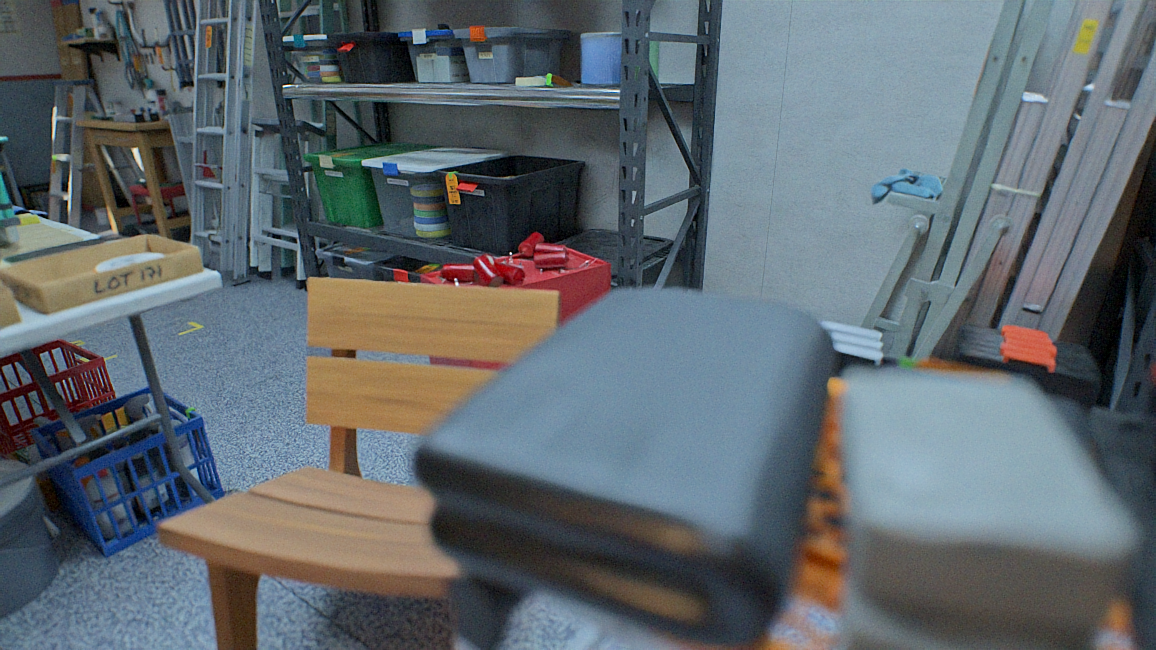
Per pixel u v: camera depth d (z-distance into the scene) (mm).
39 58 5245
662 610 499
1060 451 471
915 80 2039
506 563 556
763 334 775
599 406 619
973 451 480
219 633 1161
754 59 2296
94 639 1383
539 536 536
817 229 2376
